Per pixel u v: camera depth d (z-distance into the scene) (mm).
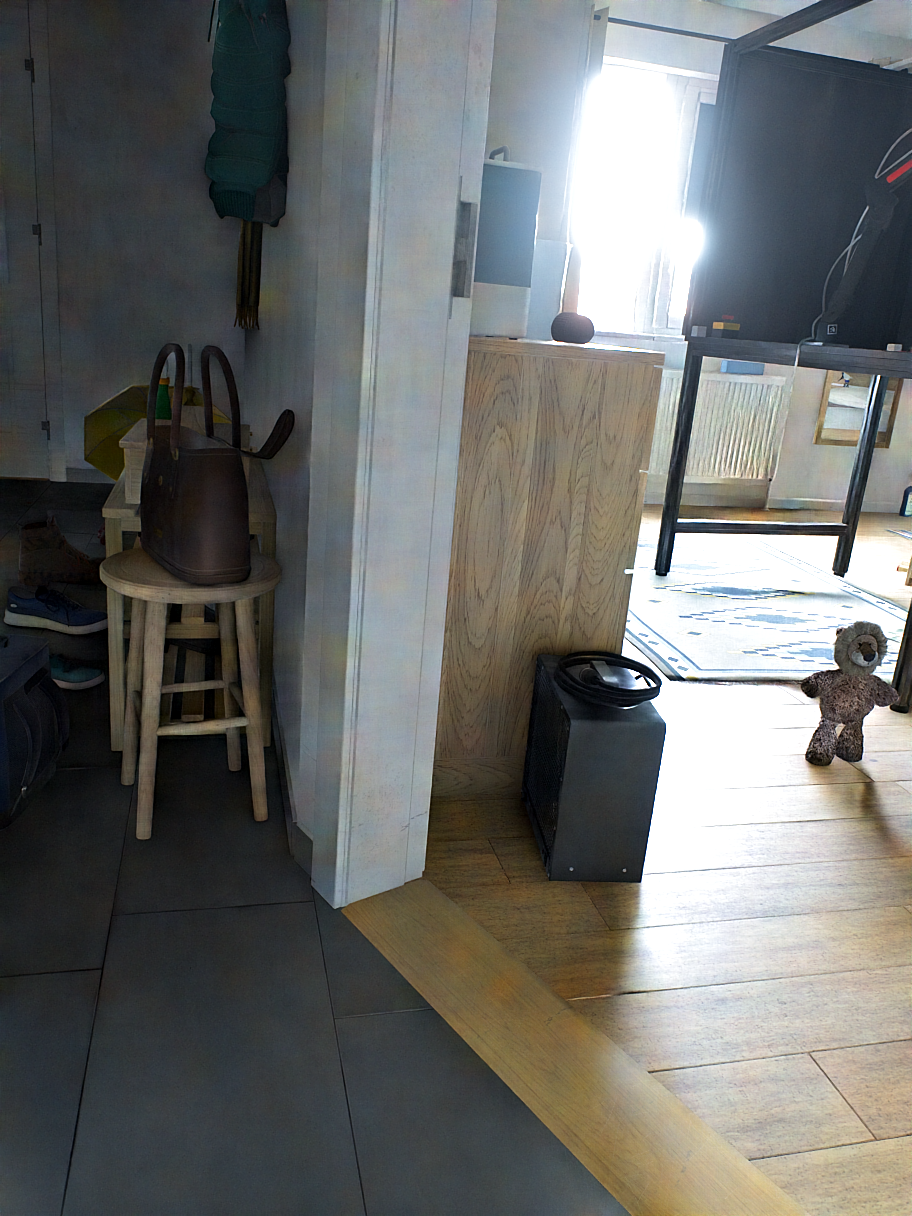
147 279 4307
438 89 1155
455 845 1654
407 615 1361
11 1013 1188
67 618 2492
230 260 4365
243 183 1763
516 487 1663
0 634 1625
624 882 1586
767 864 1678
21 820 1617
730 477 5175
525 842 1683
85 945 1323
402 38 1109
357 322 1205
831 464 5442
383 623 1339
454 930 1410
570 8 2393
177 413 1442
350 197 1185
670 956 1405
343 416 1259
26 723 1559
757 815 1851
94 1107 1061
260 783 1658
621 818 1541
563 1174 1027
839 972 1404
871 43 4755
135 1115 1055
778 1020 1291
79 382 4372
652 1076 1174
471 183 1234
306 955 1341
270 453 1599
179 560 1473
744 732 2243
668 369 4897
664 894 1561
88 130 4075
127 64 4035
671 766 2032
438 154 1180
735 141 3258
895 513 5613
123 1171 987
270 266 2435
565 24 2402
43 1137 1018
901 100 3389
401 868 1500
